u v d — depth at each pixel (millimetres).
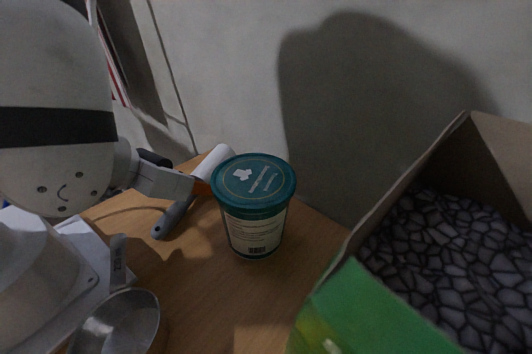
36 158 143
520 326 118
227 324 248
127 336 237
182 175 279
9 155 135
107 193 236
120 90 632
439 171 189
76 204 175
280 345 233
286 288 280
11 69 118
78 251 303
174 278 289
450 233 161
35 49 121
